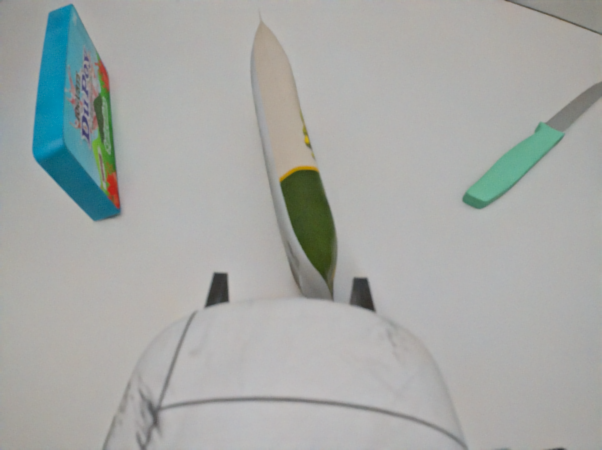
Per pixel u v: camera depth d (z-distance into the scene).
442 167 0.263
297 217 0.169
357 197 0.254
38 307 0.227
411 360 0.077
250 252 0.240
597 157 0.264
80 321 0.223
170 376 0.069
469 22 0.337
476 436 0.187
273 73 0.207
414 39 0.325
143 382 0.072
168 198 0.259
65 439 0.191
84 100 0.238
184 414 0.060
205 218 0.251
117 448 0.060
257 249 0.240
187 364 0.070
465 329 0.214
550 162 0.263
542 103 0.289
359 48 0.320
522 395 0.195
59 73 0.212
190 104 0.297
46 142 0.187
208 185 0.263
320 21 0.339
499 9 0.348
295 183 0.175
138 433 0.060
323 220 0.167
